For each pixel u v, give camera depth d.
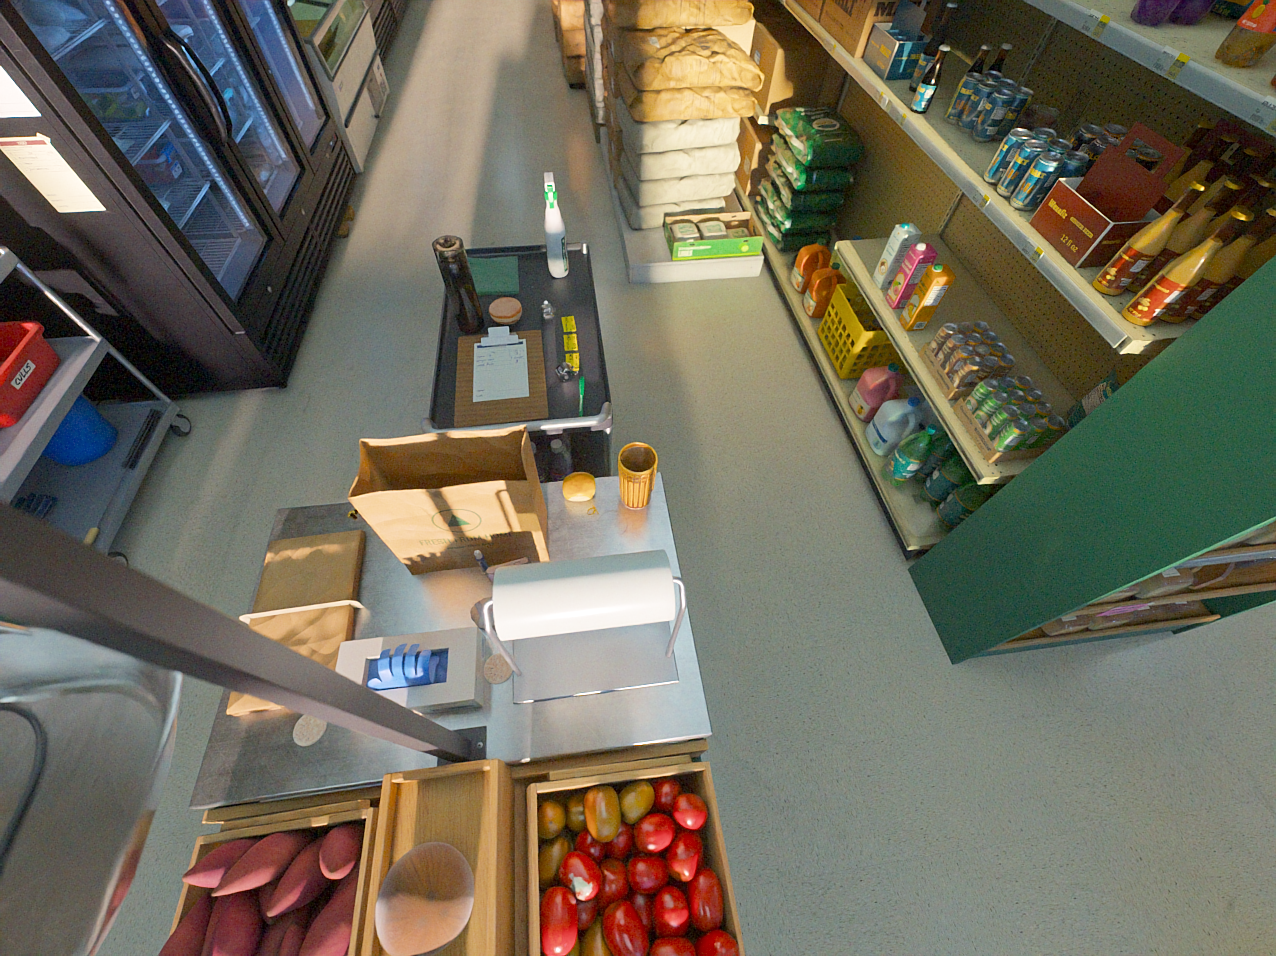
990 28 1.847
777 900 1.401
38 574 0.217
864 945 1.352
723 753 1.600
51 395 1.734
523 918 0.789
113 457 2.016
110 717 0.476
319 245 2.840
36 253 1.744
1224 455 0.958
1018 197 1.322
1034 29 1.682
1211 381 0.967
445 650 0.899
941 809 1.526
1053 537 1.329
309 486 2.132
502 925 0.682
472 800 0.748
